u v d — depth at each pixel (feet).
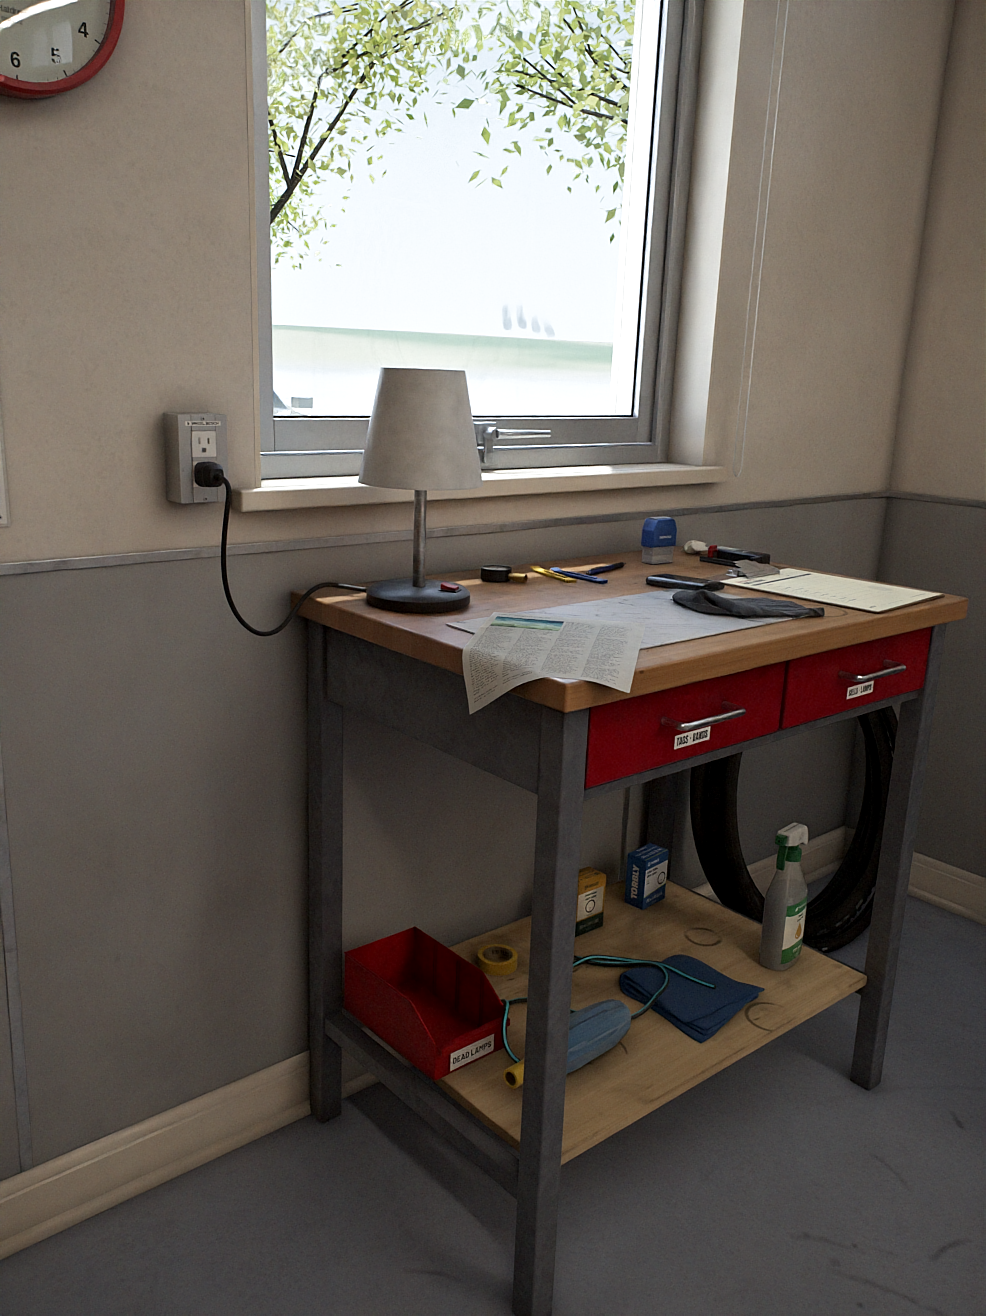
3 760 4.705
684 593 5.340
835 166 7.444
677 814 7.915
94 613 4.817
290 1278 5.083
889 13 7.449
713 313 7.006
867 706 5.618
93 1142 5.400
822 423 8.006
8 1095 5.064
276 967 5.888
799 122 7.109
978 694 8.446
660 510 7.058
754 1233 5.448
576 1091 5.308
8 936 4.889
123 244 4.561
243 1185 5.631
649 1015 5.950
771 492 7.796
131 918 5.265
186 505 4.986
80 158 4.386
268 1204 5.512
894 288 8.209
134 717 5.045
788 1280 5.180
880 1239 5.448
